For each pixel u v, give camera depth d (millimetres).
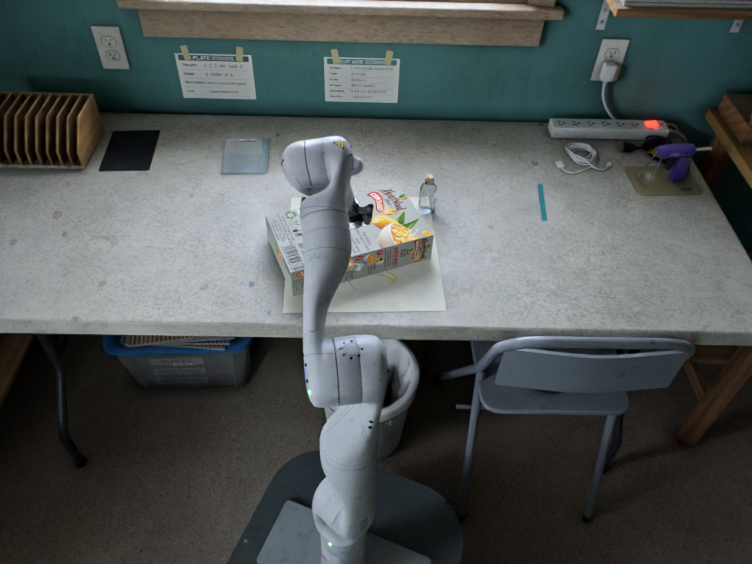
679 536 1734
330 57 1667
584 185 1592
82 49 1655
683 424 1902
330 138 927
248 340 1854
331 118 1774
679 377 2098
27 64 1686
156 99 1759
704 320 1294
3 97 1622
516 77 1708
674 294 1342
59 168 1586
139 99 1759
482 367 1382
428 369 2094
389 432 1746
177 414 1955
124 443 1884
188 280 1335
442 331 1272
